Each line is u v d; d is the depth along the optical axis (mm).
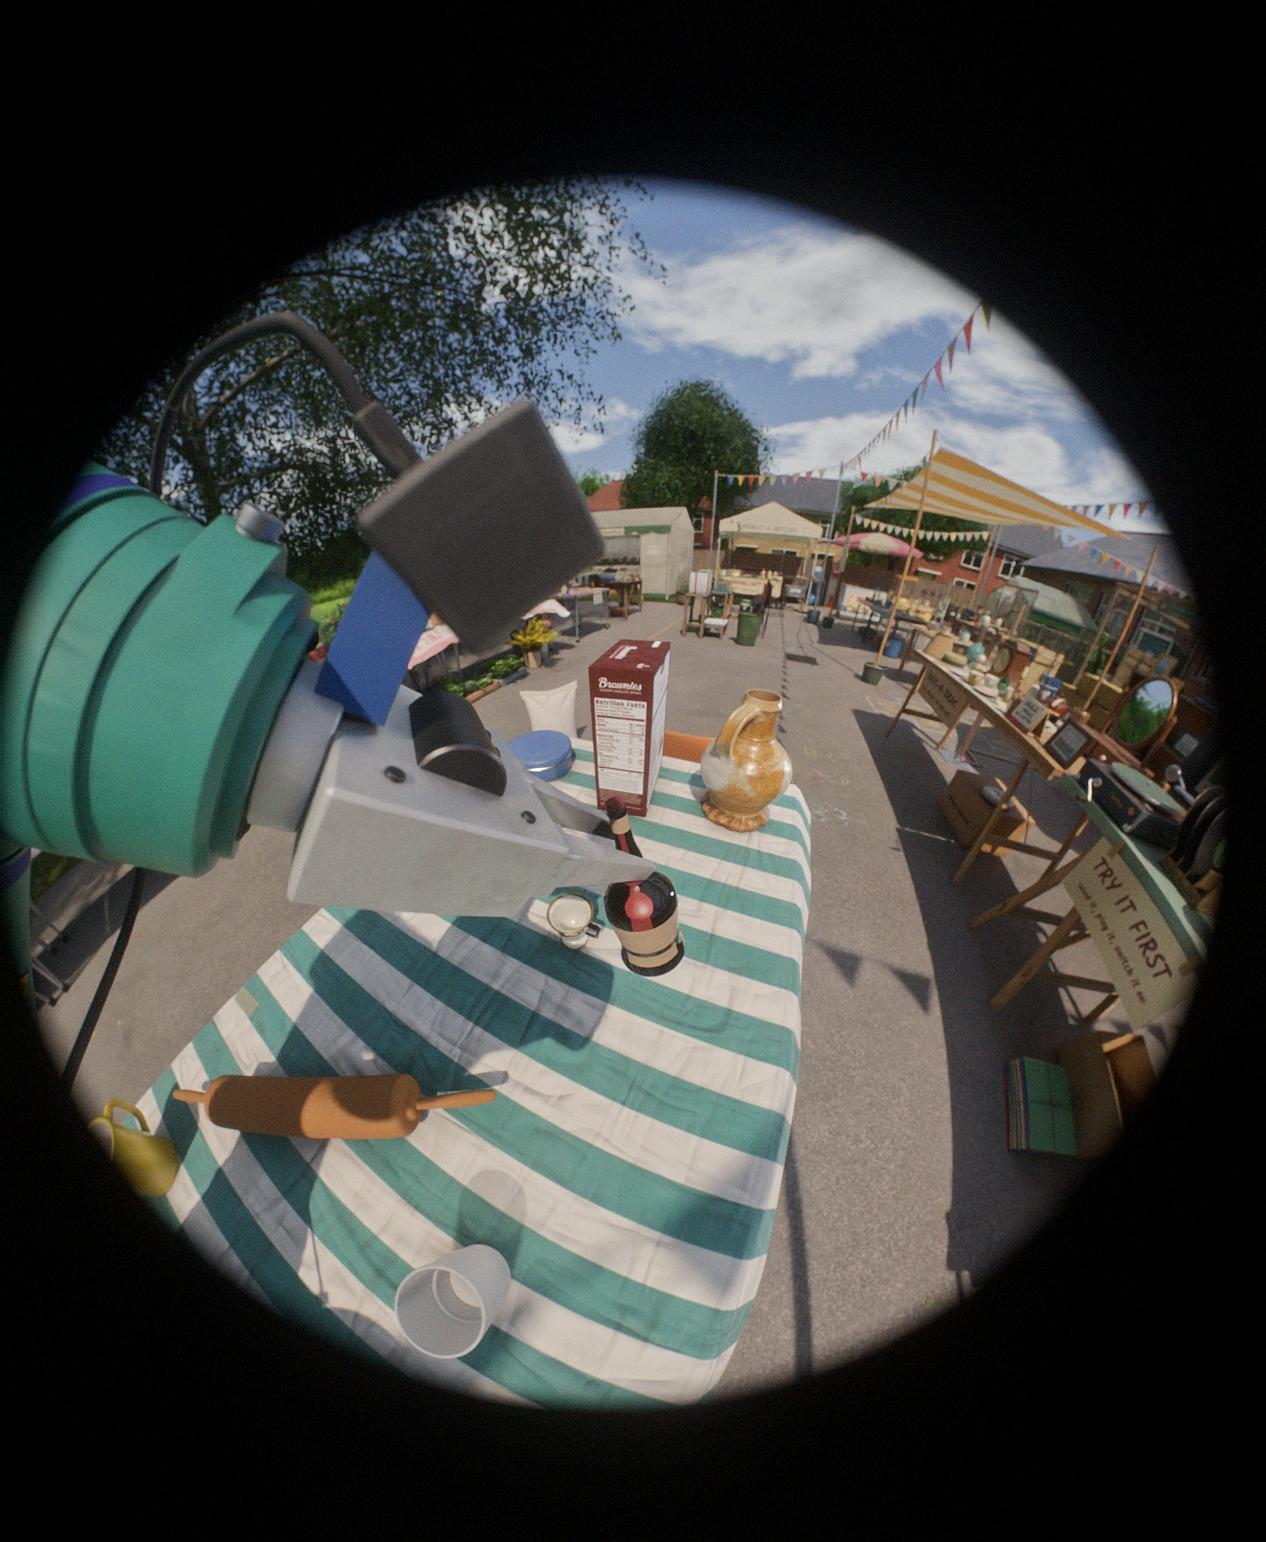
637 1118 270
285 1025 313
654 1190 218
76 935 877
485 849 100
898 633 6706
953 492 2653
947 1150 527
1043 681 1086
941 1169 494
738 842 565
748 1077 293
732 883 498
